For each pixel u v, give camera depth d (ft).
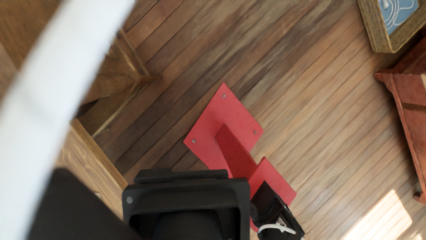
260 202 1.730
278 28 3.547
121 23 3.075
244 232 0.468
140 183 0.505
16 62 0.288
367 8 3.593
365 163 4.454
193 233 0.336
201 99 3.514
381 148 4.464
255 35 3.493
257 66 3.598
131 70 1.833
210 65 3.439
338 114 4.096
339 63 3.895
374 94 4.174
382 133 4.395
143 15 3.112
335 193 4.445
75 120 0.983
